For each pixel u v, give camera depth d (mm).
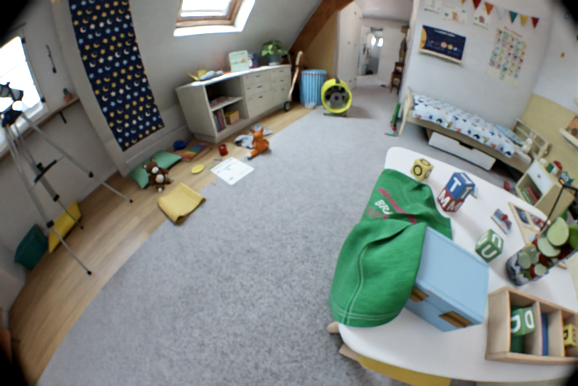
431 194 299
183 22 857
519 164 872
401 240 184
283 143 1467
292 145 1435
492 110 1201
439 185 340
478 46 874
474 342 112
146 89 679
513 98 913
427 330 146
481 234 232
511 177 1111
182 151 1507
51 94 460
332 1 1411
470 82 1209
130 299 532
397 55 4229
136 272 637
